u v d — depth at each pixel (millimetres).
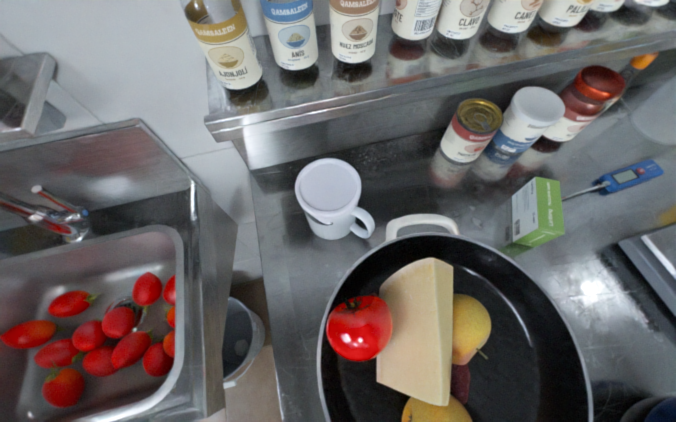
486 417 316
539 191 378
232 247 643
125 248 505
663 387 330
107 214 495
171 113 381
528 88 433
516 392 326
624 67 488
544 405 313
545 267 395
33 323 491
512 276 351
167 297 513
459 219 429
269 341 1172
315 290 386
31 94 251
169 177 473
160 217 491
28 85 256
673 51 483
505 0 274
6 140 240
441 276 303
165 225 484
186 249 465
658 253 359
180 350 398
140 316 539
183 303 426
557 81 475
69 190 440
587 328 359
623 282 384
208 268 469
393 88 263
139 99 351
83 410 463
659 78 551
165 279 573
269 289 387
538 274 391
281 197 451
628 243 387
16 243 474
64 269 514
